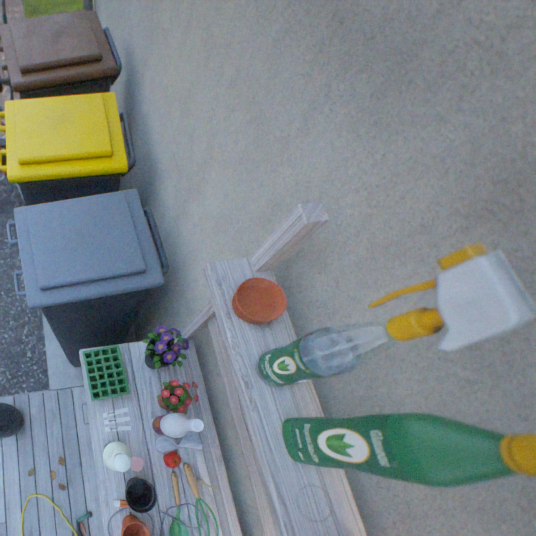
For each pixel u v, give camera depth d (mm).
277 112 394
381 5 259
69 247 689
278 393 357
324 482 329
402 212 265
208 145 584
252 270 404
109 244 690
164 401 646
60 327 889
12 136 813
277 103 392
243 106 462
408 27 242
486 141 207
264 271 403
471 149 215
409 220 260
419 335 199
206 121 578
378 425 227
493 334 164
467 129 216
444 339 186
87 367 702
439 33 224
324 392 382
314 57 329
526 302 154
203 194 633
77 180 824
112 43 950
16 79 876
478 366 228
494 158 205
